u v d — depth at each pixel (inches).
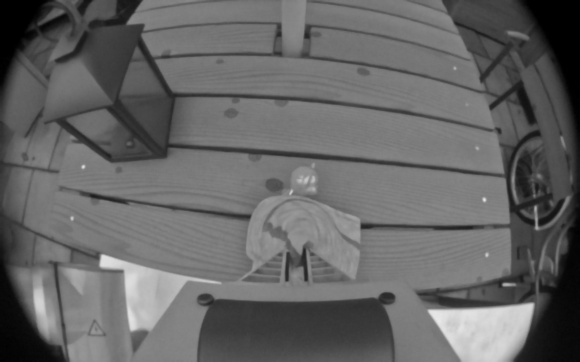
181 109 14.74
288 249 6.31
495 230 12.30
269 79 15.39
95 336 8.12
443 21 18.49
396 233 12.44
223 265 11.94
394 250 12.16
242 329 2.00
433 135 14.30
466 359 13.62
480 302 22.44
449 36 17.73
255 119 14.47
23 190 42.37
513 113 50.21
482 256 11.82
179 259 11.97
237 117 14.52
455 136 14.33
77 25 62.95
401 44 16.84
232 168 13.53
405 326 2.44
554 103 16.13
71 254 38.49
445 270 11.70
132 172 13.43
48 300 6.80
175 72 15.73
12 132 48.39
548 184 28.72
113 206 12.76
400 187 13.23
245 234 12.45
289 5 13.17
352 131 14.27
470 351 13.85
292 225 7.00
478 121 14.79
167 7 18.54
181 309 2.91
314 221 7.50
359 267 11.92
